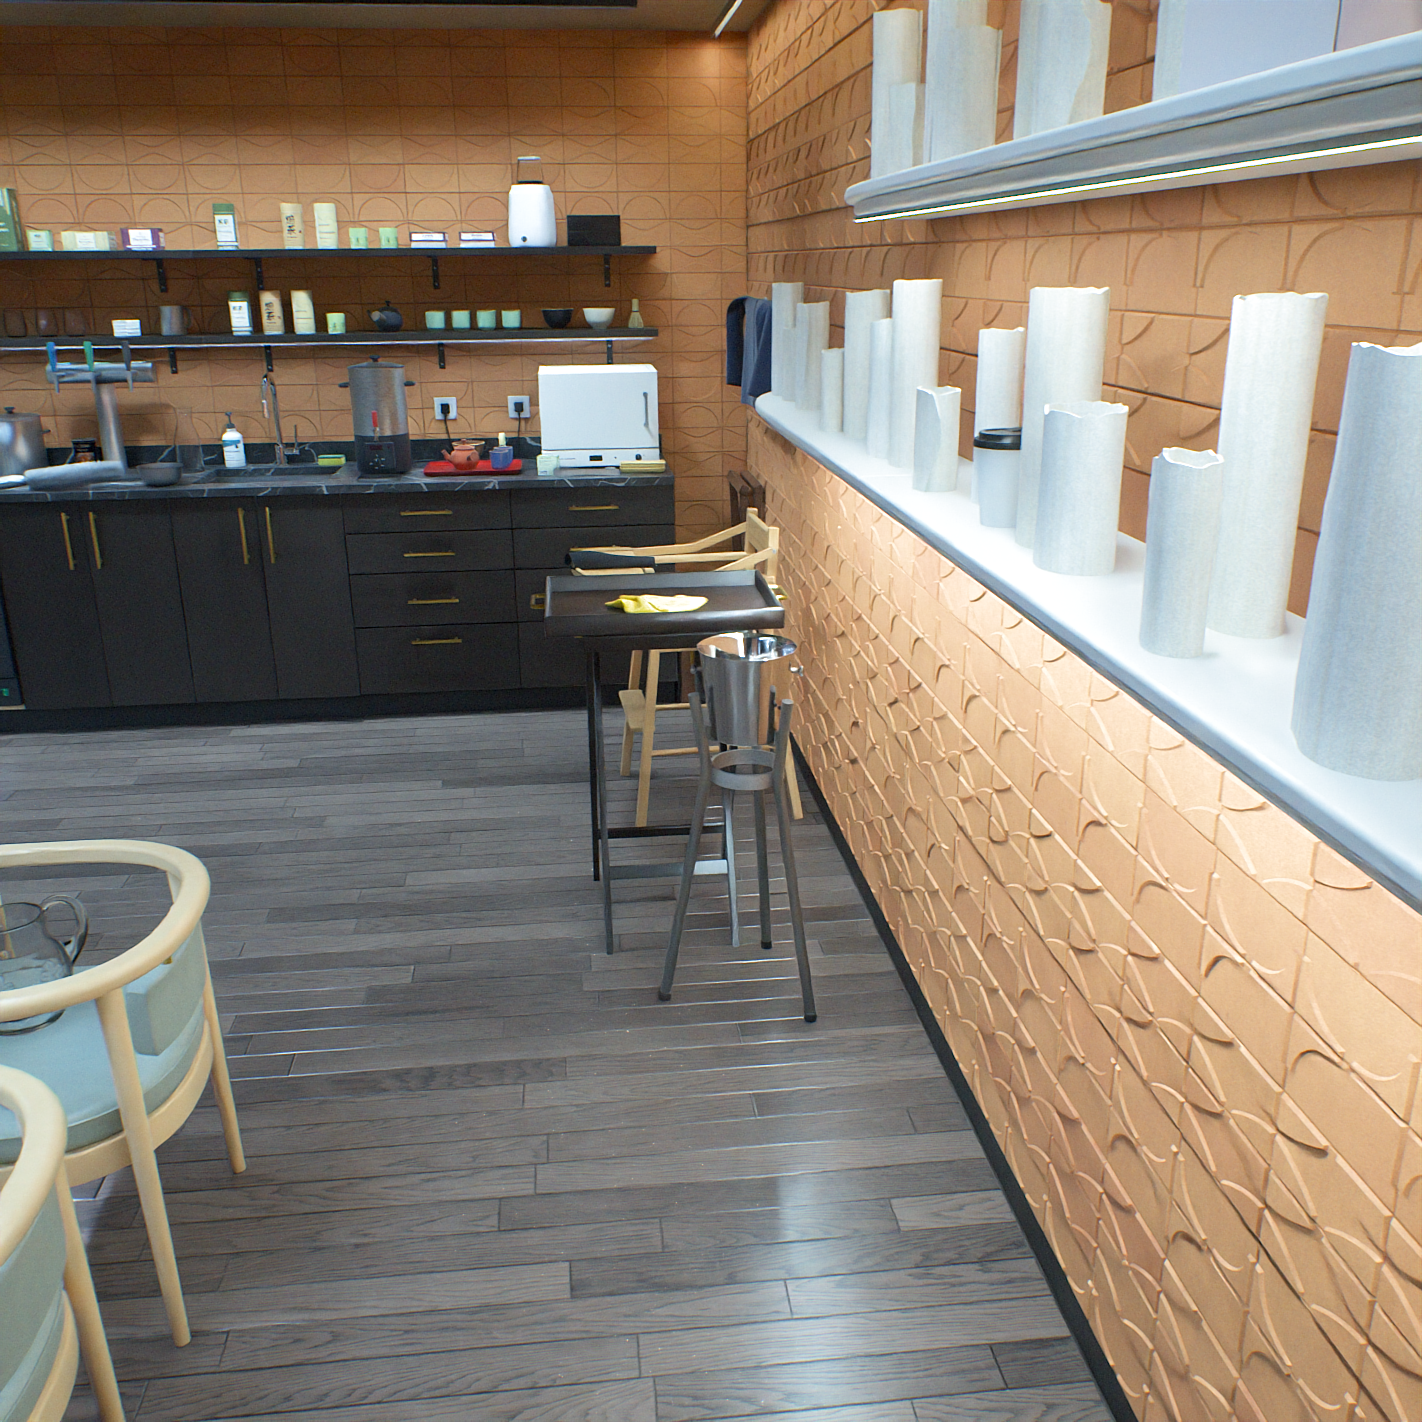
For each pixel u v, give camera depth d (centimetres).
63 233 468.1
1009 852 232.3
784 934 337.1
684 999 307.7
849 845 369.1
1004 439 175.4
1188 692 111.1
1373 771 91.9
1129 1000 182.6
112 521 464.8
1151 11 163.7
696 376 529.9
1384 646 89.3
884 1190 243.8
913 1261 226.4
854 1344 209.2
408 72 483.9
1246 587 125.4
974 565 162.0
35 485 460.5
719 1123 263.3
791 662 283.2
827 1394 200.0
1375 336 120.9
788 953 327.8
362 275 504.1
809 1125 262.4
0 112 473.4
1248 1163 151.3
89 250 470.5
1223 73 112.2
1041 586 147.7
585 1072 280.3
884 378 240.1
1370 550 88.5
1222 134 101.5
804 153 390.2
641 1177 247.9
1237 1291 155.3
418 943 334.4
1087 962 198.4
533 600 319.9
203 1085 219.6
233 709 498.1
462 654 494.0
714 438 538.5
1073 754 200.3
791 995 308.9
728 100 498.8
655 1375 203.8
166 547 469.6
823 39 358.0
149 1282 223.4
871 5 302.0
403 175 494.6
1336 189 126.7
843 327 349.6
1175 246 160.1
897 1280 222.2
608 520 484.1
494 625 491.9
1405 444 85.3
